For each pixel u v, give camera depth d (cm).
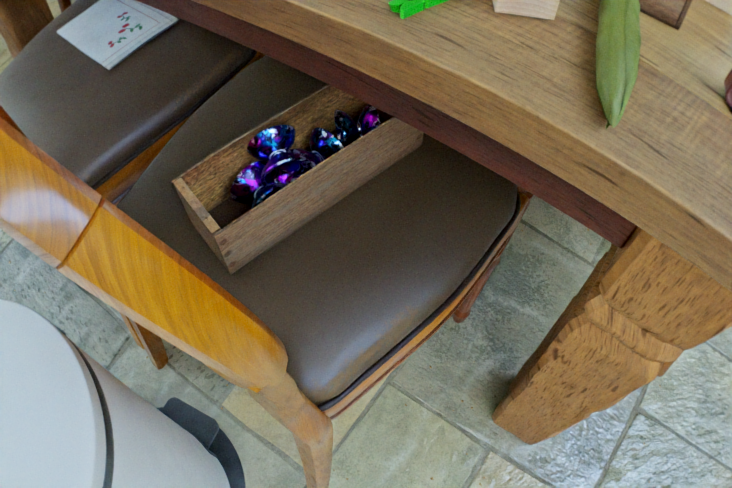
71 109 78.3
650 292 45.5
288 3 40.9
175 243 67.1
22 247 121.2
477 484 96.6
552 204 49.2
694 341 45.8
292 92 77.7
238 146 63.0
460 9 39.8
